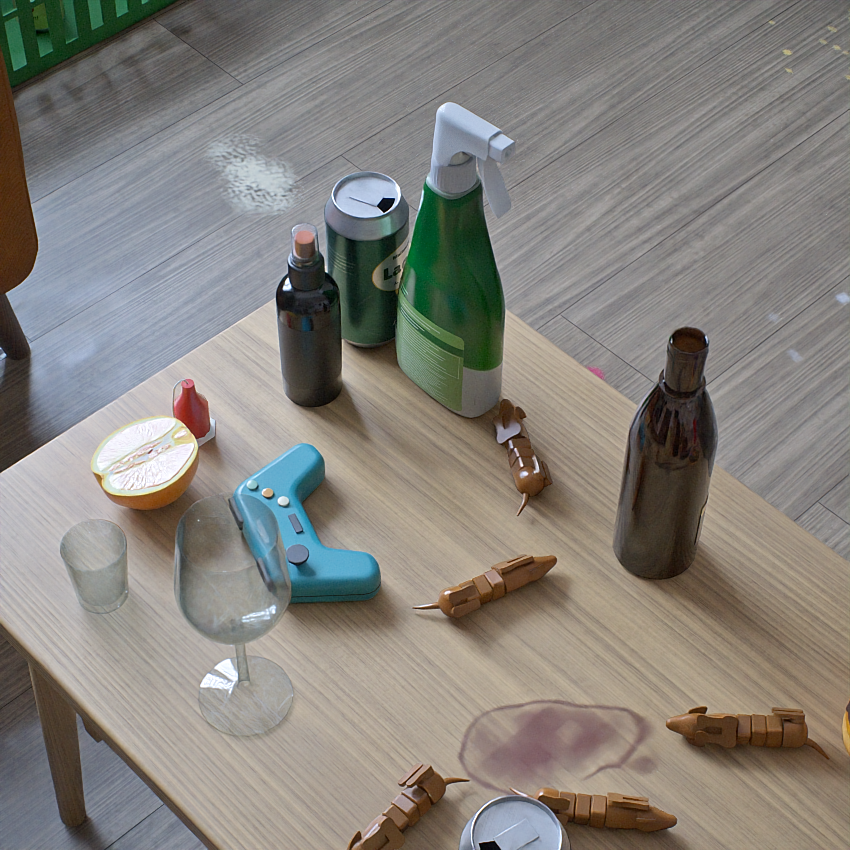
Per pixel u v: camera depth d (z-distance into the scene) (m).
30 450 2.046
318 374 1.473
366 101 2.440
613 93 2.455
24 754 1.796
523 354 1.545
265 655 1.348
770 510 1.440
